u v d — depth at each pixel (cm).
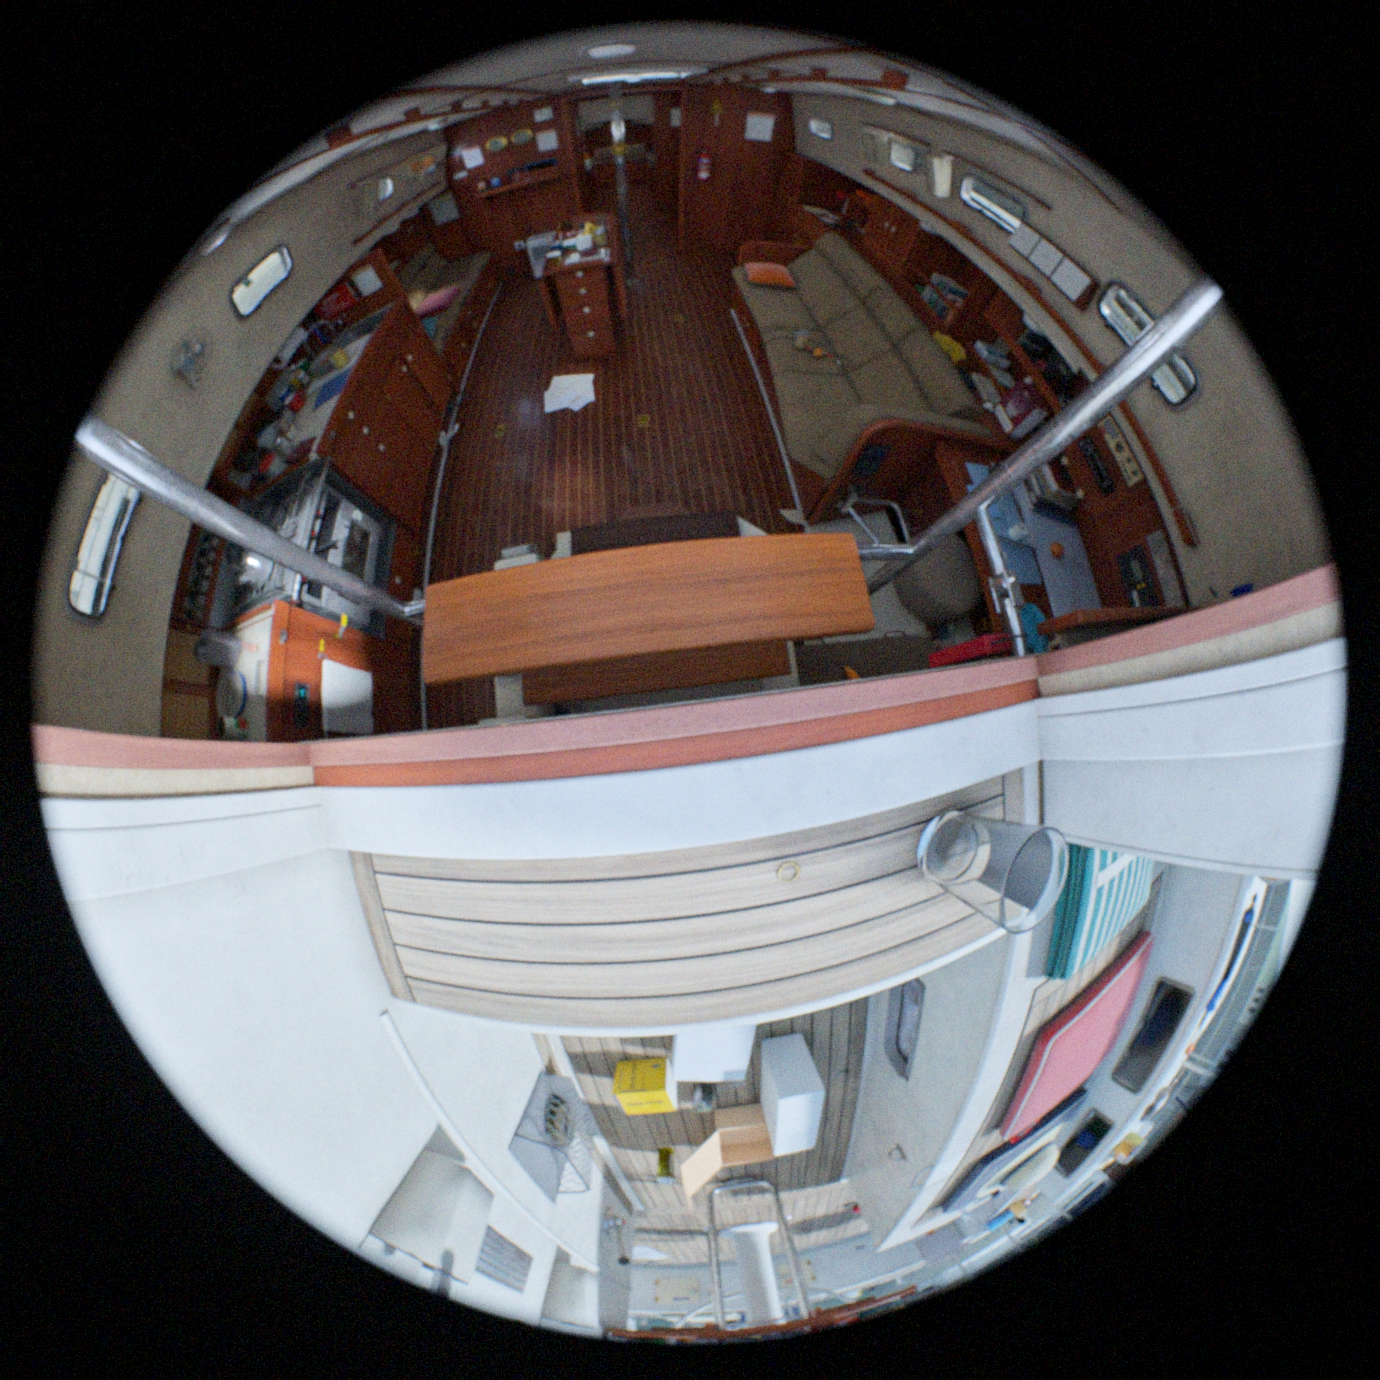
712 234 202.2
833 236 126.6
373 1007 25.7
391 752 26.0
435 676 46.4
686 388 191.7
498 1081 40.6
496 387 191.3
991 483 33.6
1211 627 9.1
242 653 75.9
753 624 48.2
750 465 184.6
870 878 33.0
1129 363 9.5
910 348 116.9
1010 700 29.0
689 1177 43.3
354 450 105.3
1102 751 20.3
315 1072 12.0
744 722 27.1
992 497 34.8
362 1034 21.6
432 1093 25.3
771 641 49.4
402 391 129.4
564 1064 65.4
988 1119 25.4
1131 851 19.5
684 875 32.8
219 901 12.4
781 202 151.9
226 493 70.3
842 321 143.0
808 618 48.6
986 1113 26.3
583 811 26.7
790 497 182.6
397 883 31.4
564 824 26.5
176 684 52.1
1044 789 35.8
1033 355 88.8
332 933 25.2
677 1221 49.5
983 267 64.4
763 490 182.7
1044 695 28.7
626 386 191.3
